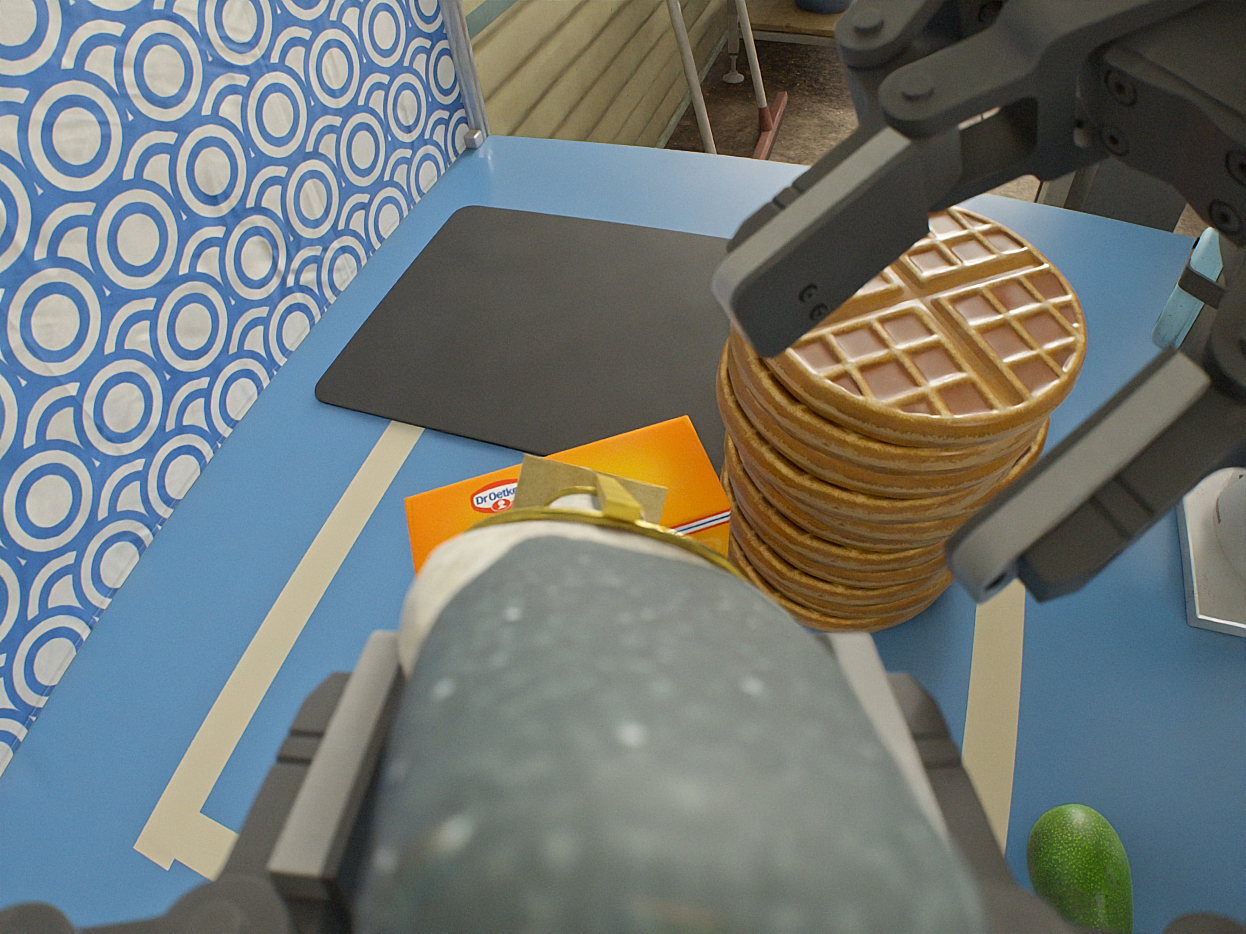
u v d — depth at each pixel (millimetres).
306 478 610
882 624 470
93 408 504
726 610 57
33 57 388
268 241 645
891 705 77
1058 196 1233
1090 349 625
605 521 107
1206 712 419
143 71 471
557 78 1449
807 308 120
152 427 563
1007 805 405
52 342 459
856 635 88
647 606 52
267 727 477
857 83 117
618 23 1695
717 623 52
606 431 608
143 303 529
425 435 628
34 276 433
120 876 414
